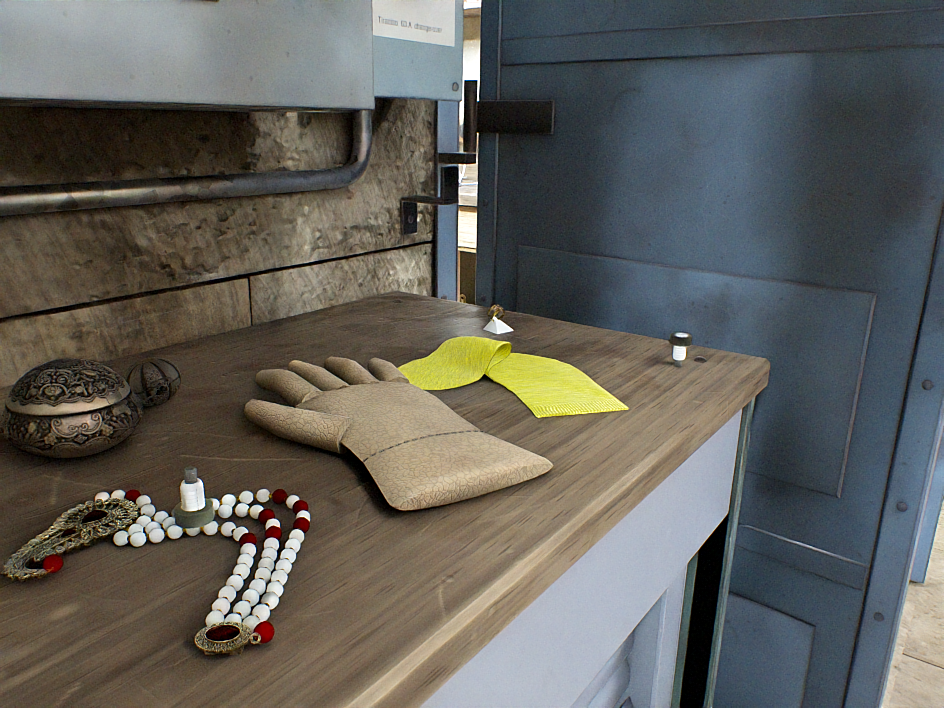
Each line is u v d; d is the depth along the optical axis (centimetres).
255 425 54.3
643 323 88.3
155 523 39.5
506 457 46.3
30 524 40.7
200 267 74.8
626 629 56.3
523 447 51.2
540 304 97.2
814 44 70.8
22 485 45.0
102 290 67.2
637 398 60.7
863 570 78.8
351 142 87.9
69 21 44.8
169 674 29.9
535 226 95.7
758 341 80.1
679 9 78.2
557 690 47.6
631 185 86.1
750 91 75.6
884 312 72.3
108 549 38.4
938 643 166.1
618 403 59.0
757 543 85.8
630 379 65.2
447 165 102.1
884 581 77.7
